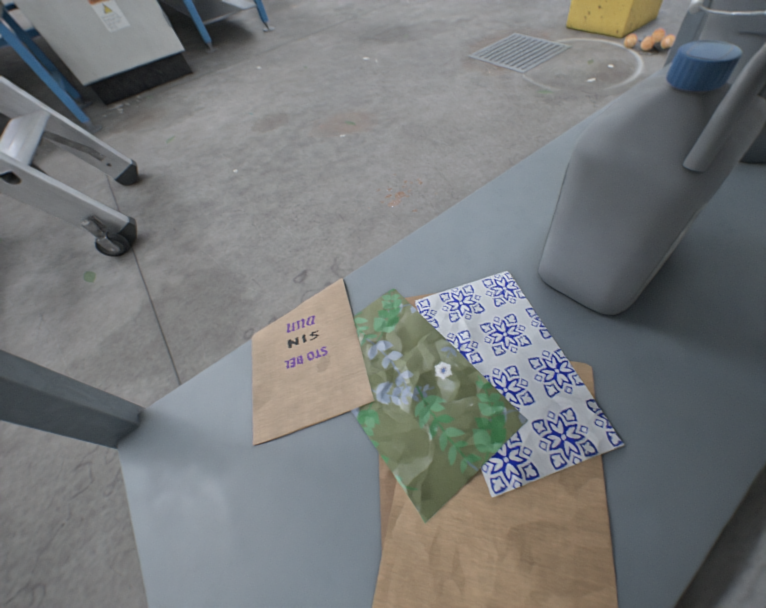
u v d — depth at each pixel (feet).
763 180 1.759
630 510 1.013
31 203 2.850
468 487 1.089
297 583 1.005
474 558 0.981
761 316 1.323
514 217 1.818
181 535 1.115
